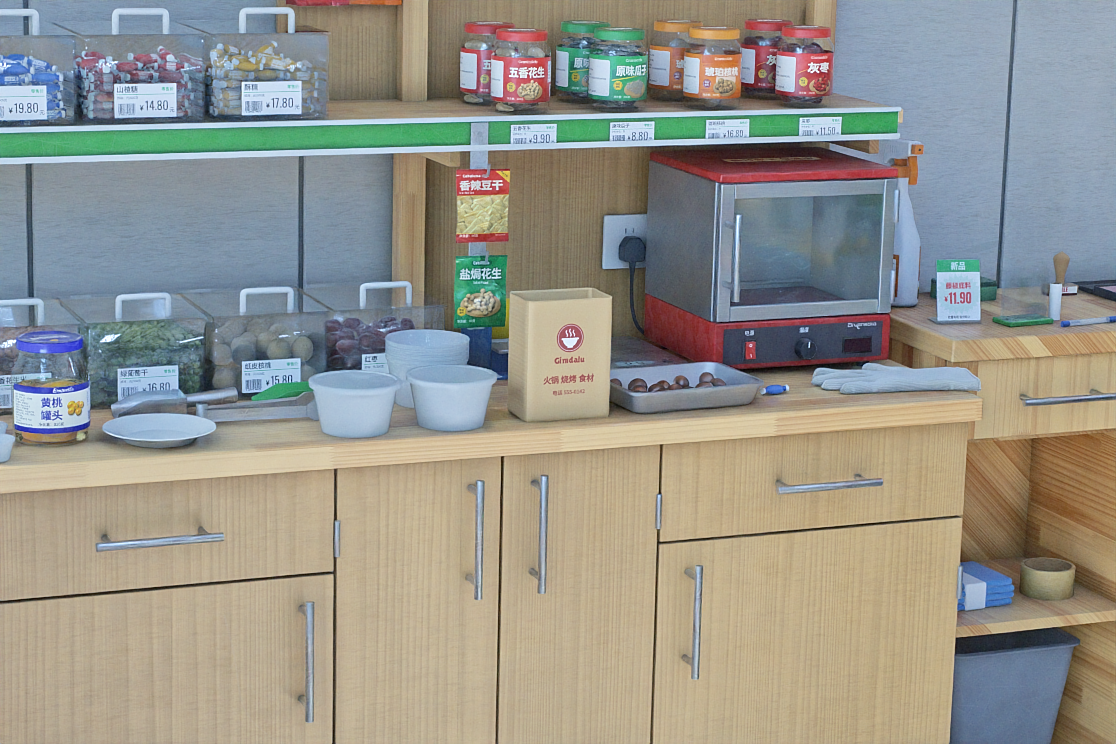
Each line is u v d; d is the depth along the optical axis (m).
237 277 4.015
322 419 3.663
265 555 3.551
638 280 4.236
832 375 3.956
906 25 4.357
